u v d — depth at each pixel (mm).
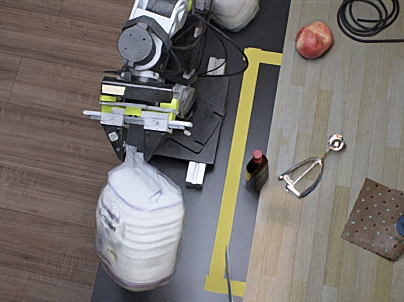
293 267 1841
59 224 2652
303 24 2069
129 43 1364
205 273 1839
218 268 1843
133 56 1362
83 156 2737
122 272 1385
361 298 1814
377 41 2042
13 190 2695
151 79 1438
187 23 1688
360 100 1990
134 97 1380
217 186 1914
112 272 1397
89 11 2941
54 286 2578
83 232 2641
